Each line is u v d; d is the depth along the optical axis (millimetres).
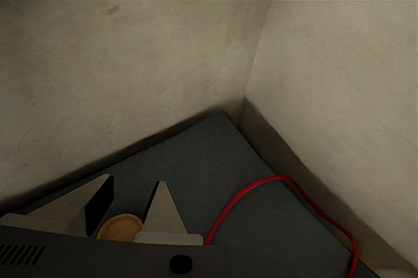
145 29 209
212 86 348
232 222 248
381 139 262
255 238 242
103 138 237
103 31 176
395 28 222
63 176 213
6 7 107
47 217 55
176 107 313
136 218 202
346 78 274
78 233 61
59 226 51
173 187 255
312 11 282
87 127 210
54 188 209
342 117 293
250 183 295
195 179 274
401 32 219
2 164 143
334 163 326
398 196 265
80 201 70
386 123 253
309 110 330
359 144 286
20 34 121
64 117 182
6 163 146
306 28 294
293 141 377
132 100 244
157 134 316
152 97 266
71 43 157
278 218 270
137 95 246
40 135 167
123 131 258
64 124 185
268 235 249
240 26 312
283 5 310
